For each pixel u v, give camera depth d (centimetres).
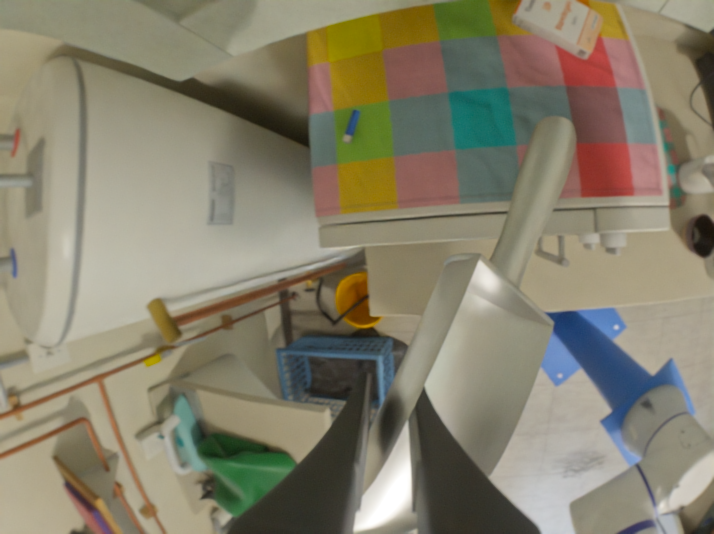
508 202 35.3
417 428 7.6
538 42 31.6
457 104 35.7
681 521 105.1
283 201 74.2
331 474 5.8
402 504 12.9
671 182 47.6
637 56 27.4
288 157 80.6
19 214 30.6
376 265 68.8
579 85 30.8
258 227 66.4
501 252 12.2
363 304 166.9
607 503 40.1
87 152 29.1
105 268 34.8
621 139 30.0
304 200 84.2
